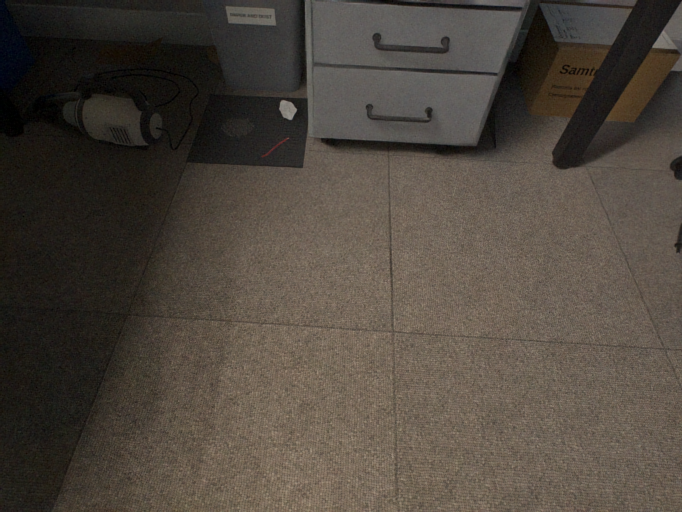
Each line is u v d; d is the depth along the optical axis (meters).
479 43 0.778
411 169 1.032
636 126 1.154
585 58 1.037
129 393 0.698
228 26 1.057
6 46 1.152
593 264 0.875
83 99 0.982
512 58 1.324
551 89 1.109
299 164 1.028
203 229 0.906
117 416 0.676
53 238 0.883
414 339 0.766
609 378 0.732
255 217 0.930
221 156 1.038
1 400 0.686
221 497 0.613
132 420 0.673
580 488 0.630
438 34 0.769
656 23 0.757
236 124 1.106
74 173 0.997
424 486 0.627
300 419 0.679
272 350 0.748
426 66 0.819
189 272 0.841
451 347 0.759
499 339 0.770
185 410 0.684
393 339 0.765
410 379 0.722
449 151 1.075
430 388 0.714
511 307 0.810
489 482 0.632
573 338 0.775
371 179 1.008
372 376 0.724
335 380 0.718
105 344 0.747
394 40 0.782
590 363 0.747
